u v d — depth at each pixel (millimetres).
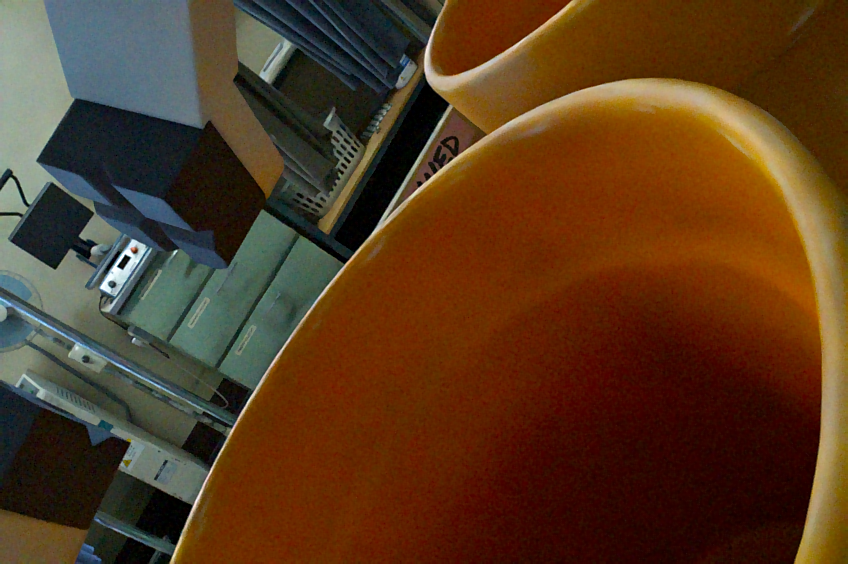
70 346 3176
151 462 3084
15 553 61
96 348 1549
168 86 68
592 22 141
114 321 3425
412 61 3802
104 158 71
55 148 73
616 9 138
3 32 3327
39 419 60
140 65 68
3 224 3319
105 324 3521
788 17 136
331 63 1941
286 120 1653
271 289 3295
